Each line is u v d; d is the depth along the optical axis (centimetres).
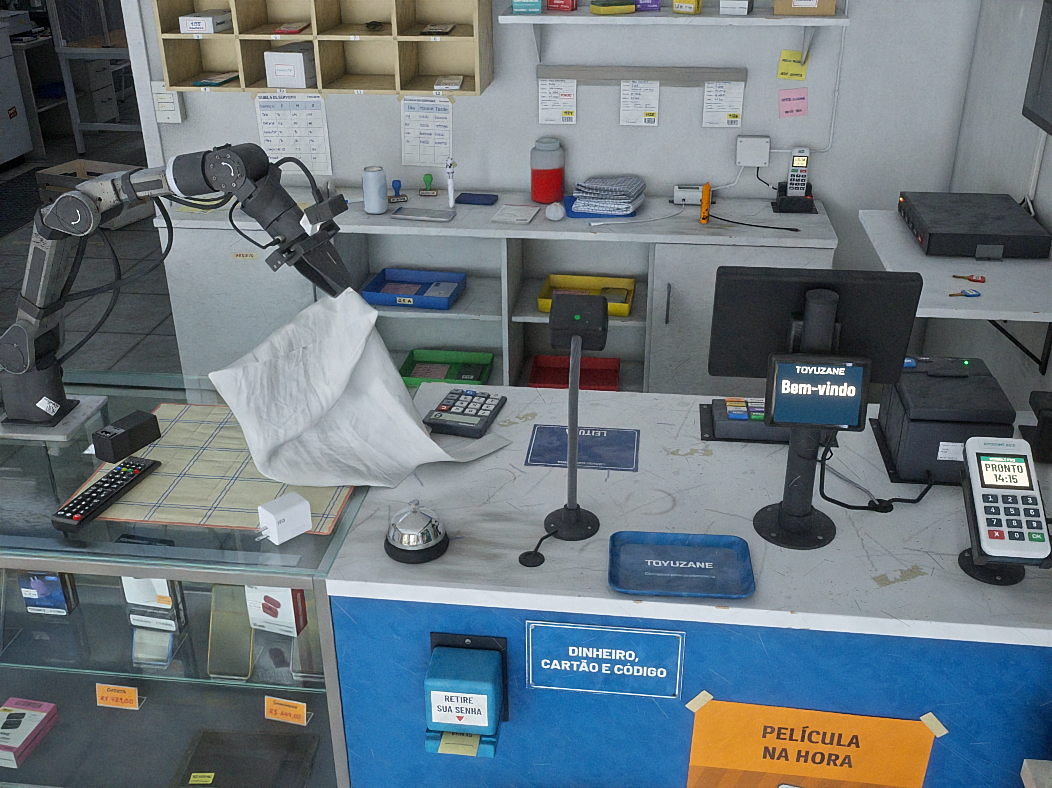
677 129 297.6
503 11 289.5
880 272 131.6
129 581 154.7
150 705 177.1
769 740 137.6
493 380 316.8
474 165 309.3
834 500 142.1
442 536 138.3
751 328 137.1
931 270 204.7
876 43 281.4
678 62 289.7
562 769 144.4
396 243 321.5
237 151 142.6
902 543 139.8
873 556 137.2
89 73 762.0
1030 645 126.5
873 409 174.2
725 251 274.3
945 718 132.7
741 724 137.0
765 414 130.4
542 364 324.1
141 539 153.4
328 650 140.3
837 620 126.8
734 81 289.3
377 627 137.5
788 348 134.9
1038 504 128.8
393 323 333.4
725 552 137.7
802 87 288.6
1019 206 225.3
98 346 434.4
